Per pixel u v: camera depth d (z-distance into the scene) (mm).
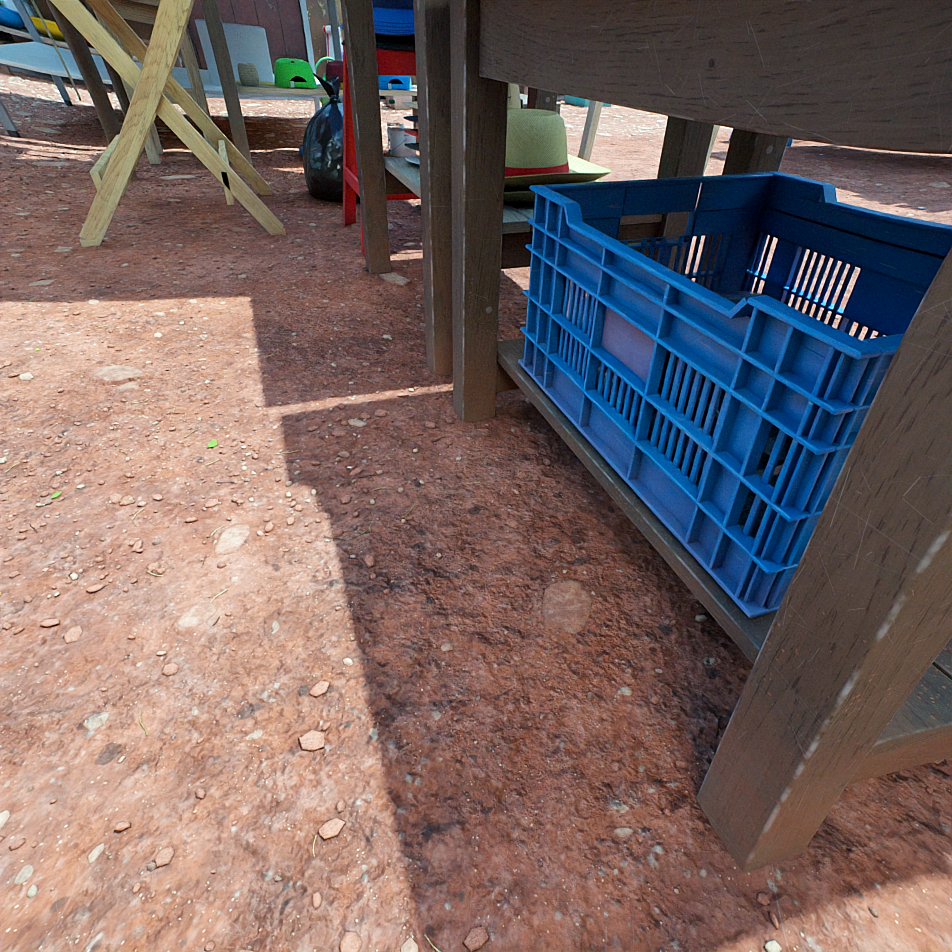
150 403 1017
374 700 576
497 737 548
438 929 433
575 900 449
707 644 636
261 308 1369
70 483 839
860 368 379
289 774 520
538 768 527
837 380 389
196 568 713
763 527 466
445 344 1084
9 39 4654
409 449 920
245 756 532
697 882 463
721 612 524
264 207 1777
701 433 529
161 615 657
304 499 822
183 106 2045
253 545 747
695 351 522
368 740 545
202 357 1161
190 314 1334
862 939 449
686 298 522
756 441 460
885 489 293
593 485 858
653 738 552
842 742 377
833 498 321
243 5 4995
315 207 2137
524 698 580
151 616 655
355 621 652
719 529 533
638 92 444
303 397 1048
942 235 653
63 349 1176
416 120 1316
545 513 805
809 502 442
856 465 305
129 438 932
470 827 487
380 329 1295
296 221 1980
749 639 496
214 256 1665
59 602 668
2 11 4306
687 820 494
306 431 958
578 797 508
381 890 453
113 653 617
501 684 592
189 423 969
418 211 2141
